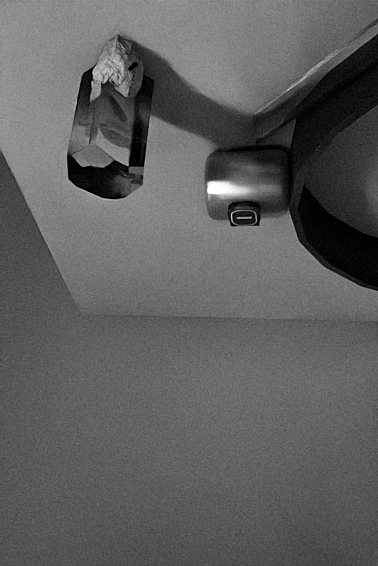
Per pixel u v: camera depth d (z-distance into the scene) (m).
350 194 0.288
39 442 0.393
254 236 0.320
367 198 0.289
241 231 0.317
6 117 0.261
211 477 0.375
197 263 0.345
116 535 0.365
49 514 0.374
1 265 0.454
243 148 0.267
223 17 0.215
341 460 0.374
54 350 0.421
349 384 0.394
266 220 0.308
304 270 0.344
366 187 0.283
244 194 0.253
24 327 0.430
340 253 0.295
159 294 0.377
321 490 0.367
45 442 0.393
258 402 0.393
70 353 0.419
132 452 0.386
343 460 0.374
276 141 0.262
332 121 0.218
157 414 0.395
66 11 0.217
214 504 0.368
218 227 0.316
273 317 0.392
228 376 0.402
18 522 0.373
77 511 0.373
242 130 0.258
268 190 0.251
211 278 0.357
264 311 0.386
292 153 0.256
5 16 0.221
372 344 0.404
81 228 0.324
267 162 0.252
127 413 0.397
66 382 0.410
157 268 0.352
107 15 0.217
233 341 0.413
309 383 0.396
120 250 0.339
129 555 0.360
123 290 0.376
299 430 0.383
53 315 0.432
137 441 0.388
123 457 0.385
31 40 0.228
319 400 0.391
